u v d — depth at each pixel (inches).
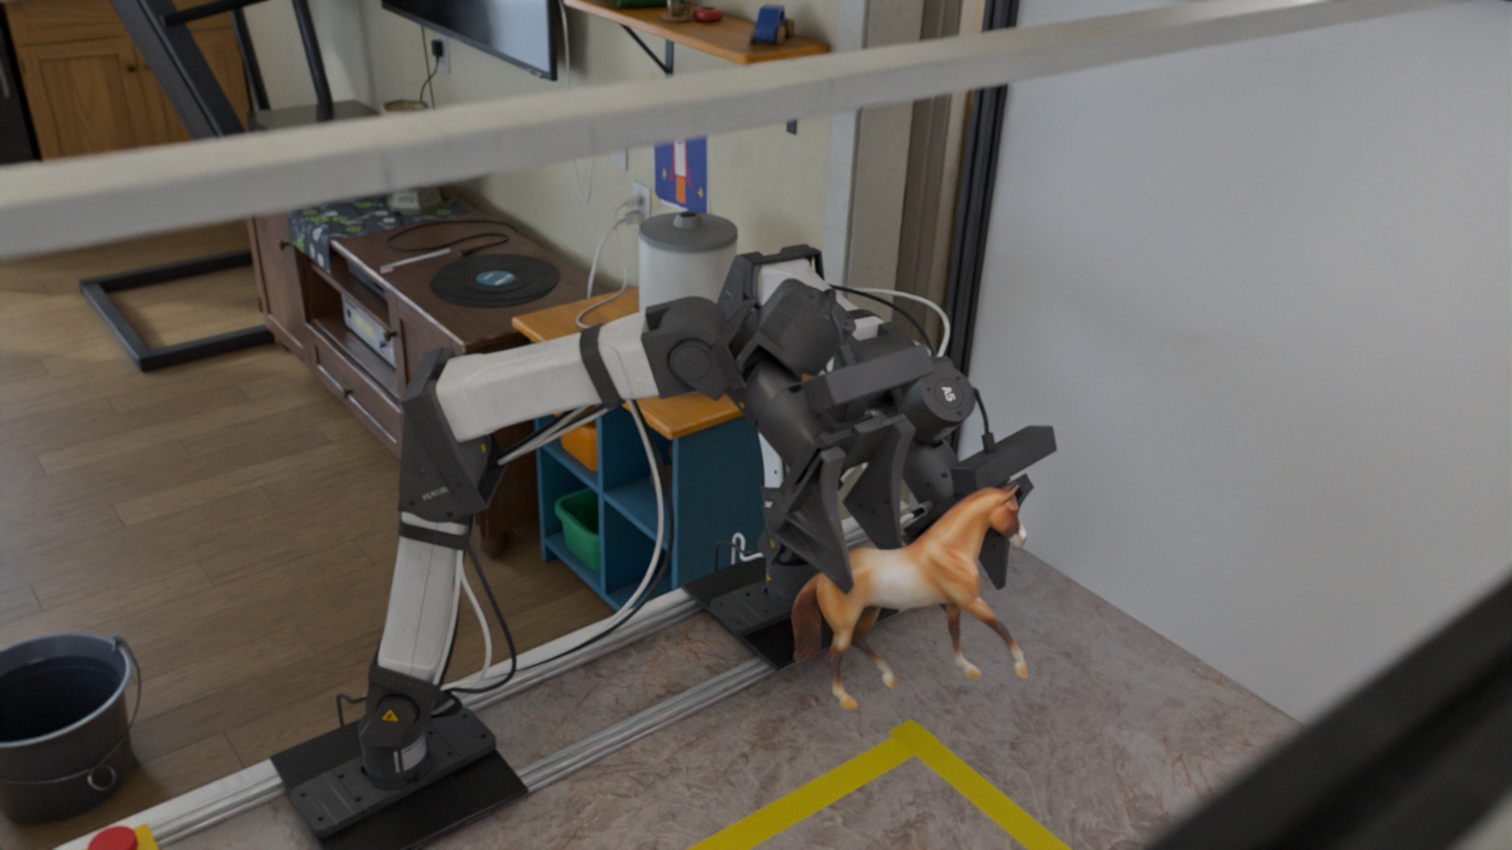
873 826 50.23
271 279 150.71
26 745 85.50
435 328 110.88
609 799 50.93
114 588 114.74
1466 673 8.83
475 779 50.21
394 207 133.89
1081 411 61.97
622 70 112.22
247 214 15.72
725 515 100.77
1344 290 49.39
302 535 123.30
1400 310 47.83
